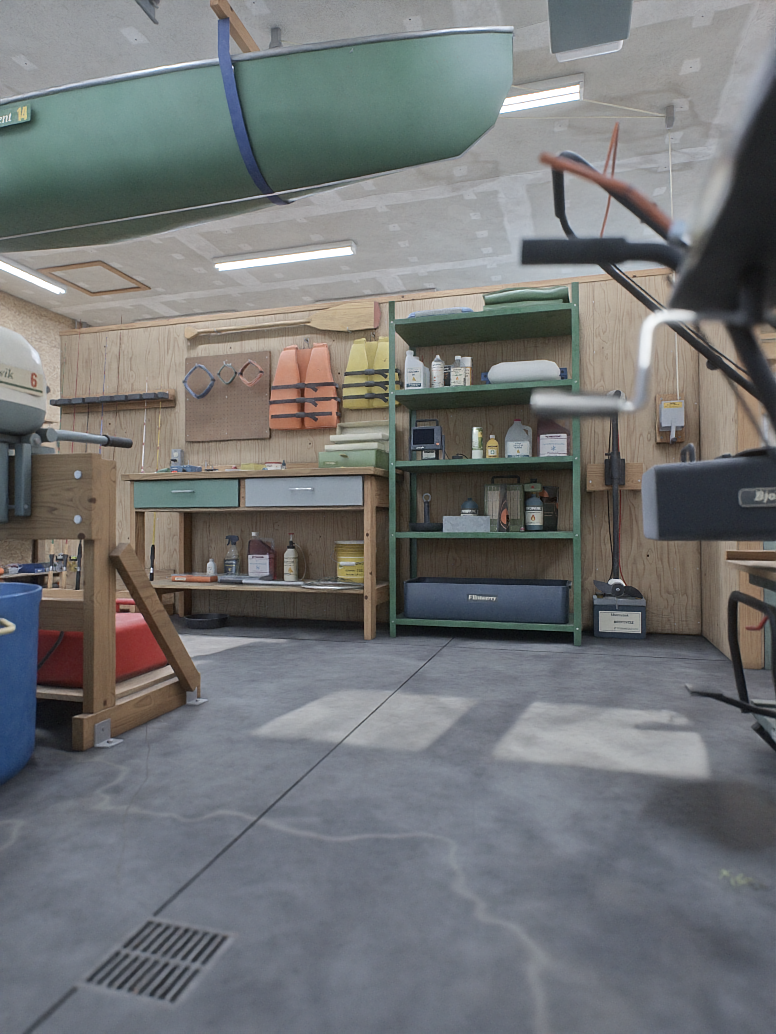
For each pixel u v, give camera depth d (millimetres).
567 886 1077
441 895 1052
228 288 6012
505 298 3359
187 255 5274
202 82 2557
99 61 3062
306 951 915
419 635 3498
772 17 2807
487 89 2565
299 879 1101
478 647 3154
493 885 1081
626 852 1187
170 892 1063
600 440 3609
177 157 2706
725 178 429
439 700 2211
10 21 2817
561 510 3662
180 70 2549
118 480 4490
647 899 1039
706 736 1830
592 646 3170
